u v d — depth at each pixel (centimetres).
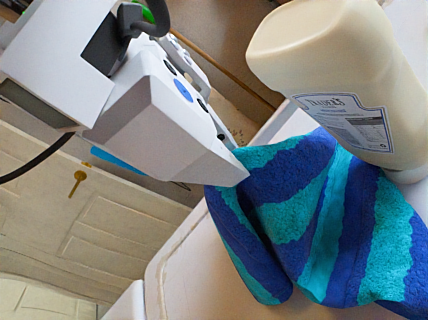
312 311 19.5
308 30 10.8
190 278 33.6
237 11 127.8
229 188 18.1
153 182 166.1
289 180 16.0
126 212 155.2
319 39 9.8
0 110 124.0
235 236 18.1
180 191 174.1
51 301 264.0
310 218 17.2
